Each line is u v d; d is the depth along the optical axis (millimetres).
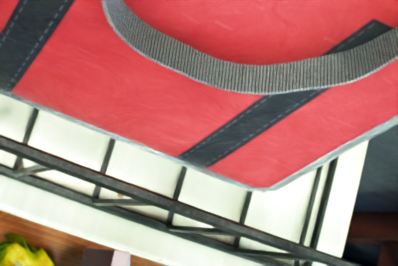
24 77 321
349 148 357
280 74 288
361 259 1870
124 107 337
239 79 290
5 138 261
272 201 439
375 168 917
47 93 333
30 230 697
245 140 354
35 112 363
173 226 385
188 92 319
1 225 683
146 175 399
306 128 339
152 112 339
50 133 374
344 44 277
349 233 1055
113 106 338
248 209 422
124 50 296
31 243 696
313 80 280
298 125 337
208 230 346
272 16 264
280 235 439
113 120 351
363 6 254
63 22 281
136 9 271
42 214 367
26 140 359
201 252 411
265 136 348
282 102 319
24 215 363
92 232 380
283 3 256
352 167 473
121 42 291
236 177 394
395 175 923
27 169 320
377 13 258
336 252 460
